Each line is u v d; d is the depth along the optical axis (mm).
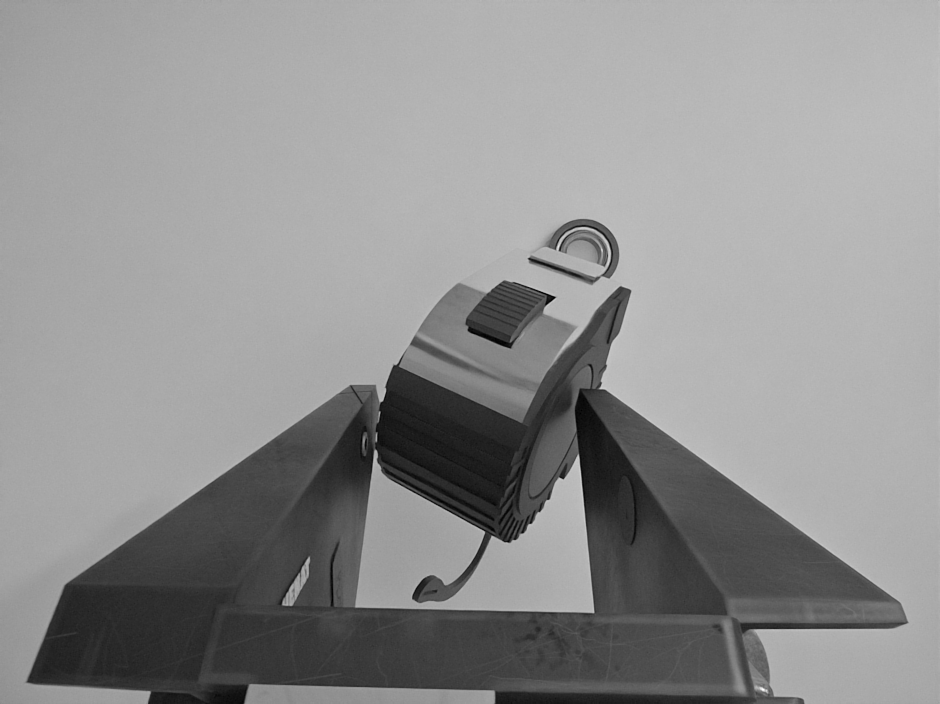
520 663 59
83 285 310
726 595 67
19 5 323
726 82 320
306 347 308
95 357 307
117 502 301
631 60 321
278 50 321
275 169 315
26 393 305
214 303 309
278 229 313
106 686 62
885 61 321
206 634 64
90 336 308
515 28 322
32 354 307
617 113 318
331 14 323
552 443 162
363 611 62
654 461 108
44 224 313
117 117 318
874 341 308
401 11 323
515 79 320
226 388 306
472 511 151
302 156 316
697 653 59
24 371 306
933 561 299
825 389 306
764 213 314
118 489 301
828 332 309
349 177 315
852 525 300
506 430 139
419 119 318
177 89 319
